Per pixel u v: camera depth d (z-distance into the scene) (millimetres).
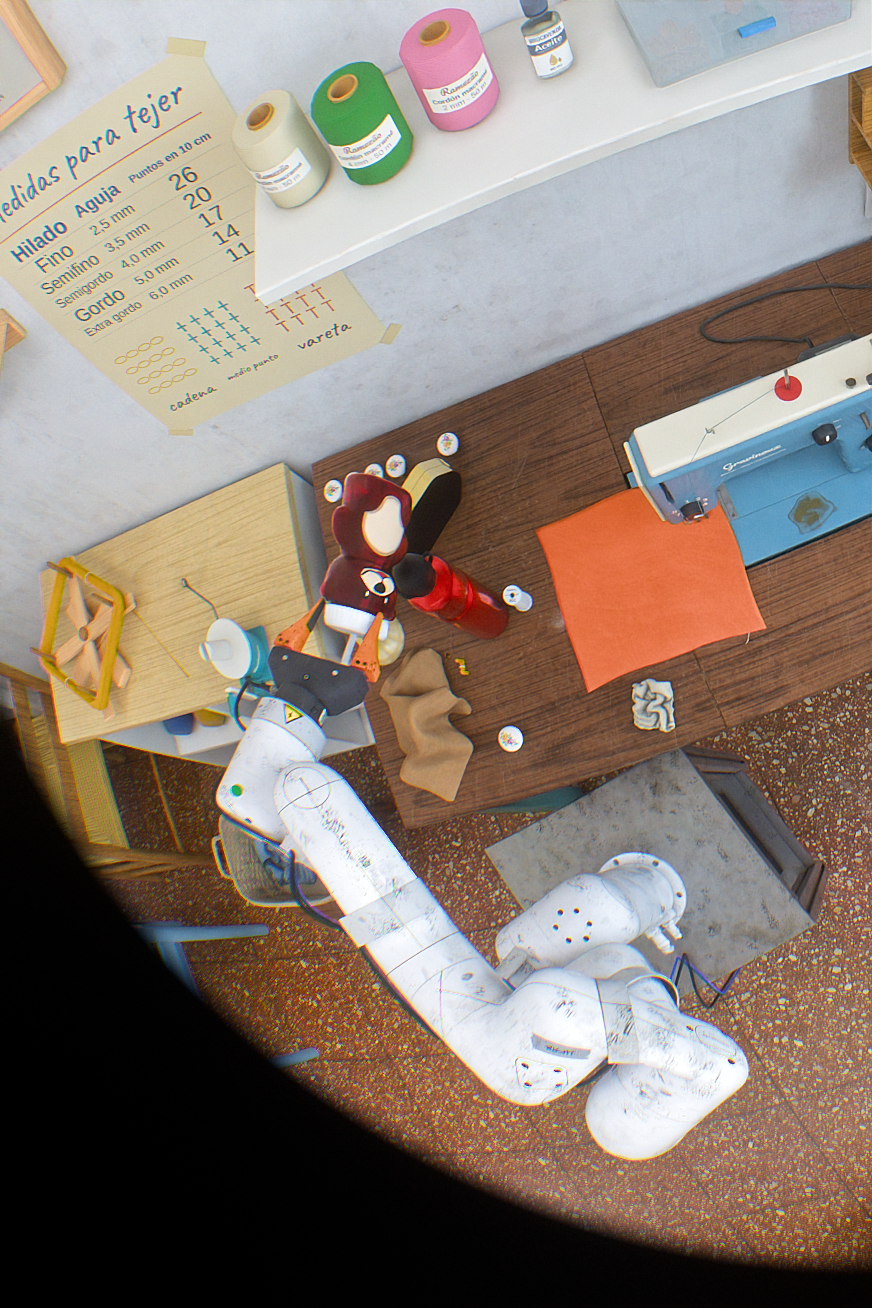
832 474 1198
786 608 1106
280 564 1046
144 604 978
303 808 473
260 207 672
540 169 693
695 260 1262
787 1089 1250
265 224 662
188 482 1062
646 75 743
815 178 1232
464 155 698
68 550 996
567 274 1152
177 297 800
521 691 1028
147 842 1317
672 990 630
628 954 642
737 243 1275
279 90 623
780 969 1415
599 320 1271
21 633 1072
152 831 1340
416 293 1031
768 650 1077
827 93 1098
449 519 1139
